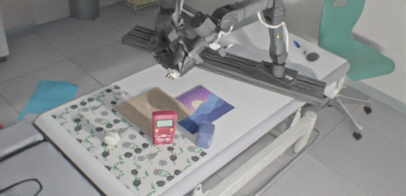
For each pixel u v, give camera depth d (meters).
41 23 3.443
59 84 2.798
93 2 3.532
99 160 1.359
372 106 3.049
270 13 1.544
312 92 1.779
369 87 3.144
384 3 2.822
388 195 2.336
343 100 2.861
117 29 3.530
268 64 1.895
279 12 1.537
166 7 1.596
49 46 3.176
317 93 1.777
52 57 3.058
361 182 2.393
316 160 2.499
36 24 3.412
